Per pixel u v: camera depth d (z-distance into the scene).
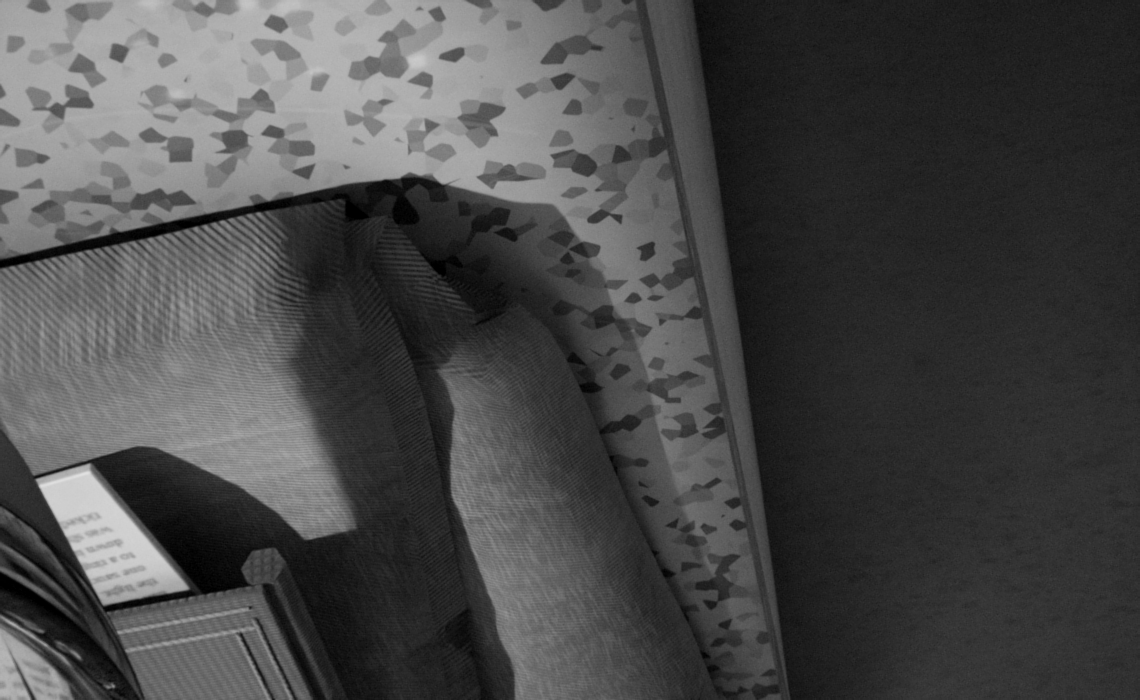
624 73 0.422
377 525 0.479
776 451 0.697
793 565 0.673
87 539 0.446
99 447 0.438
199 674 0.469
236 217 0.425
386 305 0.423
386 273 0.437
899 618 0.656
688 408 0.492
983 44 0.780
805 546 0.676
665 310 0.469
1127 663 0.635
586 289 0.463
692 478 0.509
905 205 0.745
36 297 0.425
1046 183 0.740
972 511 0.673
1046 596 0.652
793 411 0.705
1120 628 0.642
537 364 0.459
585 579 0.505
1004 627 0.648
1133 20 0.775
